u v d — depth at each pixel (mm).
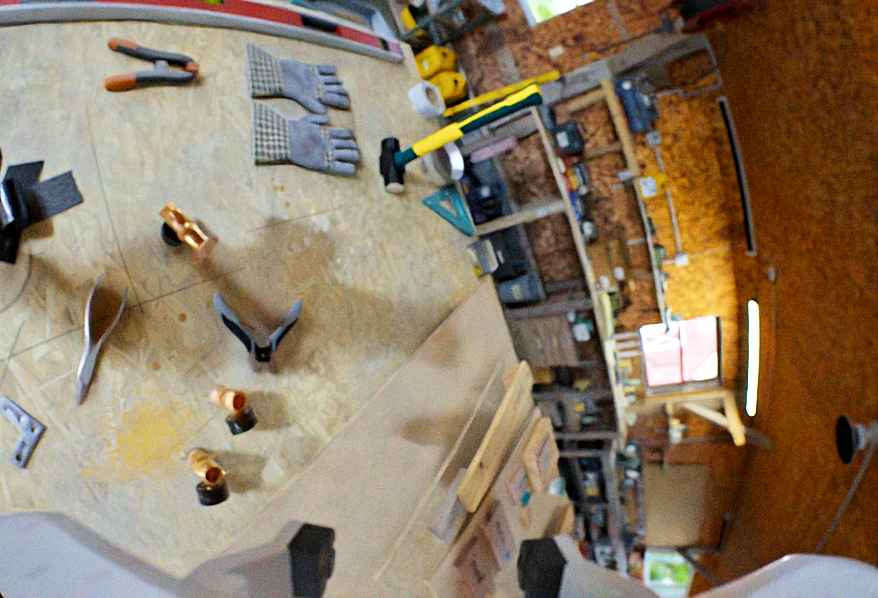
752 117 1655
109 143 307
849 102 647
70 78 250
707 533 3643
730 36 1469
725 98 1689
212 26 439
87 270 278
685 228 2636
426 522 630
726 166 2238
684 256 2681
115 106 311
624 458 3497
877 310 717
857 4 386
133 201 336
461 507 690
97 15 262
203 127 429
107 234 304
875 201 653
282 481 437
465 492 684
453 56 2796
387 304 710
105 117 300
